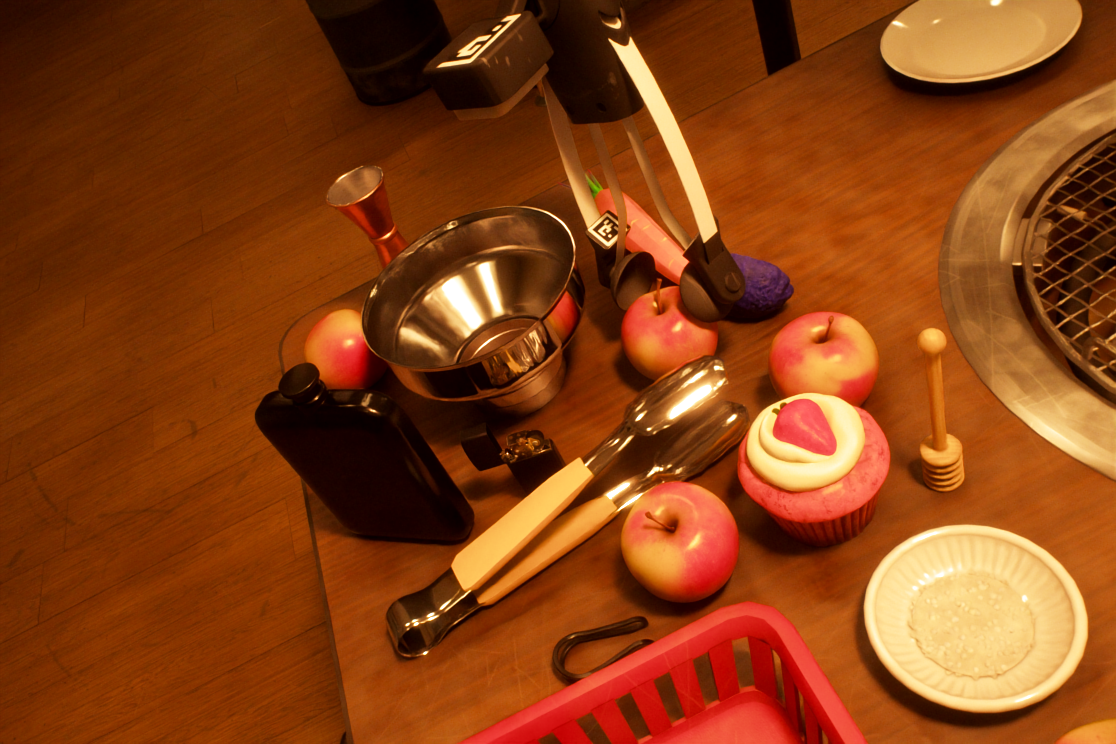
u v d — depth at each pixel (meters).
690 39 2.349
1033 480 0.494
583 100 0.530
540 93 2.373
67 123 3.440
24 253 2.832
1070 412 0.509
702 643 0.440
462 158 2.340
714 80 2.189
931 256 0.620
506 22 0.477
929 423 0.537
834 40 2.133
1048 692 0.405
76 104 3.544
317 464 0.559
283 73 3.071
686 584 0.480
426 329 0.671
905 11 0.785
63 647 1.688
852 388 0.525
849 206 0.678
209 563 1.705
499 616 0.549
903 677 0.428
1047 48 0.699
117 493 1.925
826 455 0.470
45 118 3.557
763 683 0.452
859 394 0.530
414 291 0.673
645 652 0.442
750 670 0.477
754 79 2.138
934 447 0.493
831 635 0.475
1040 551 0.445
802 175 0.718
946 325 0.579
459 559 0.548
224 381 2.057
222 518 1.771
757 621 0.435
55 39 4.191
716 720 0.461
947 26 0.771
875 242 0.646
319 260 2.251
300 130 2.751
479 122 2.429
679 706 0.478
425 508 0.564
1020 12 0.750
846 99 0.762
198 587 1.674
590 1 0.491
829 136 0.738
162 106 3.237
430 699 0.528
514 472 0.577
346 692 0.550
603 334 0.676
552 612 0.539
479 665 0.532
